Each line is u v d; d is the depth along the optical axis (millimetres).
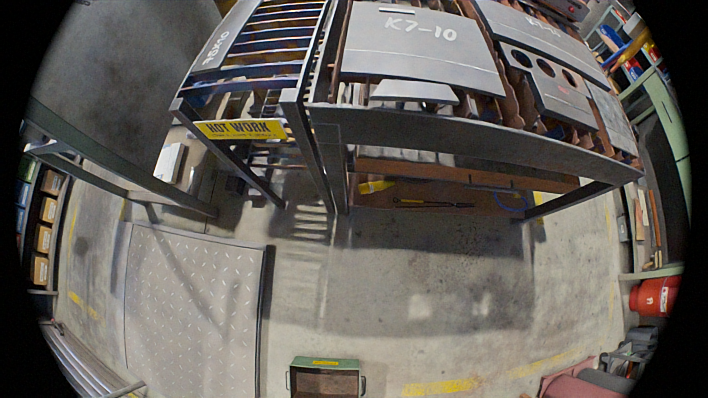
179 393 748
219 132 422
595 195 536
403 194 996
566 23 491
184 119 376
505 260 1021
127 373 765
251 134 429
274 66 366
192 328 878
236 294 941
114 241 1024
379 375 873
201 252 995
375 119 368
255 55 380
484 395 804
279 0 448
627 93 825
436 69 345
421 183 1004
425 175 670
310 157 528
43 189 820
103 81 344
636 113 994
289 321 952
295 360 844
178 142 994
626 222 1021
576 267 983
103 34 283
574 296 930
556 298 939
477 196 992
